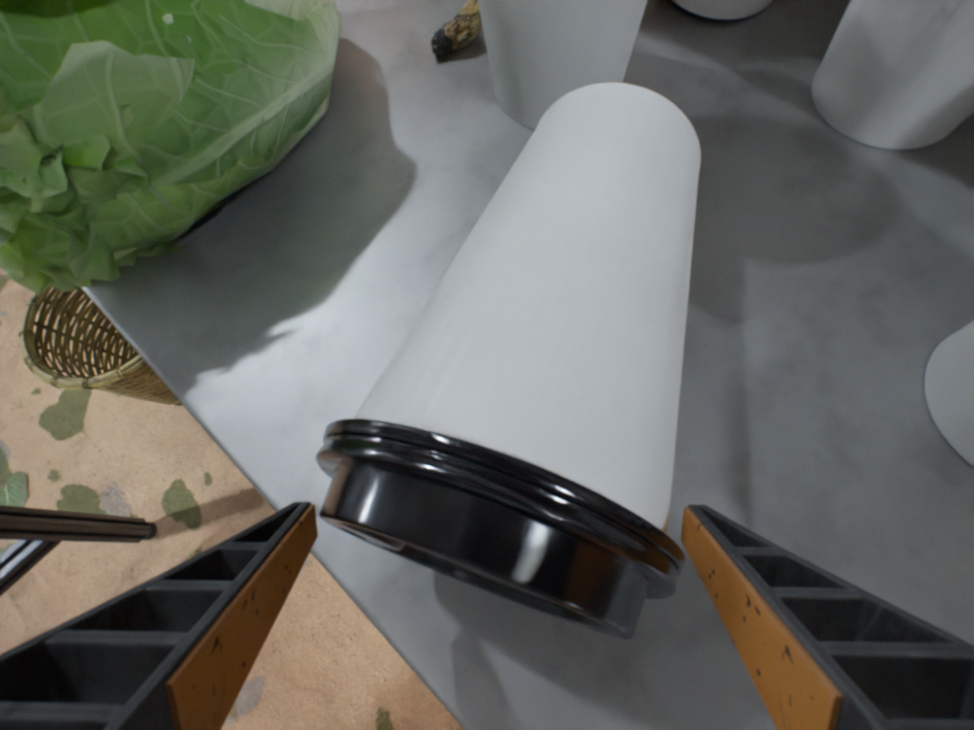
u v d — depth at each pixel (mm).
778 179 212
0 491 1021
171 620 87
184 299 216
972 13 158
